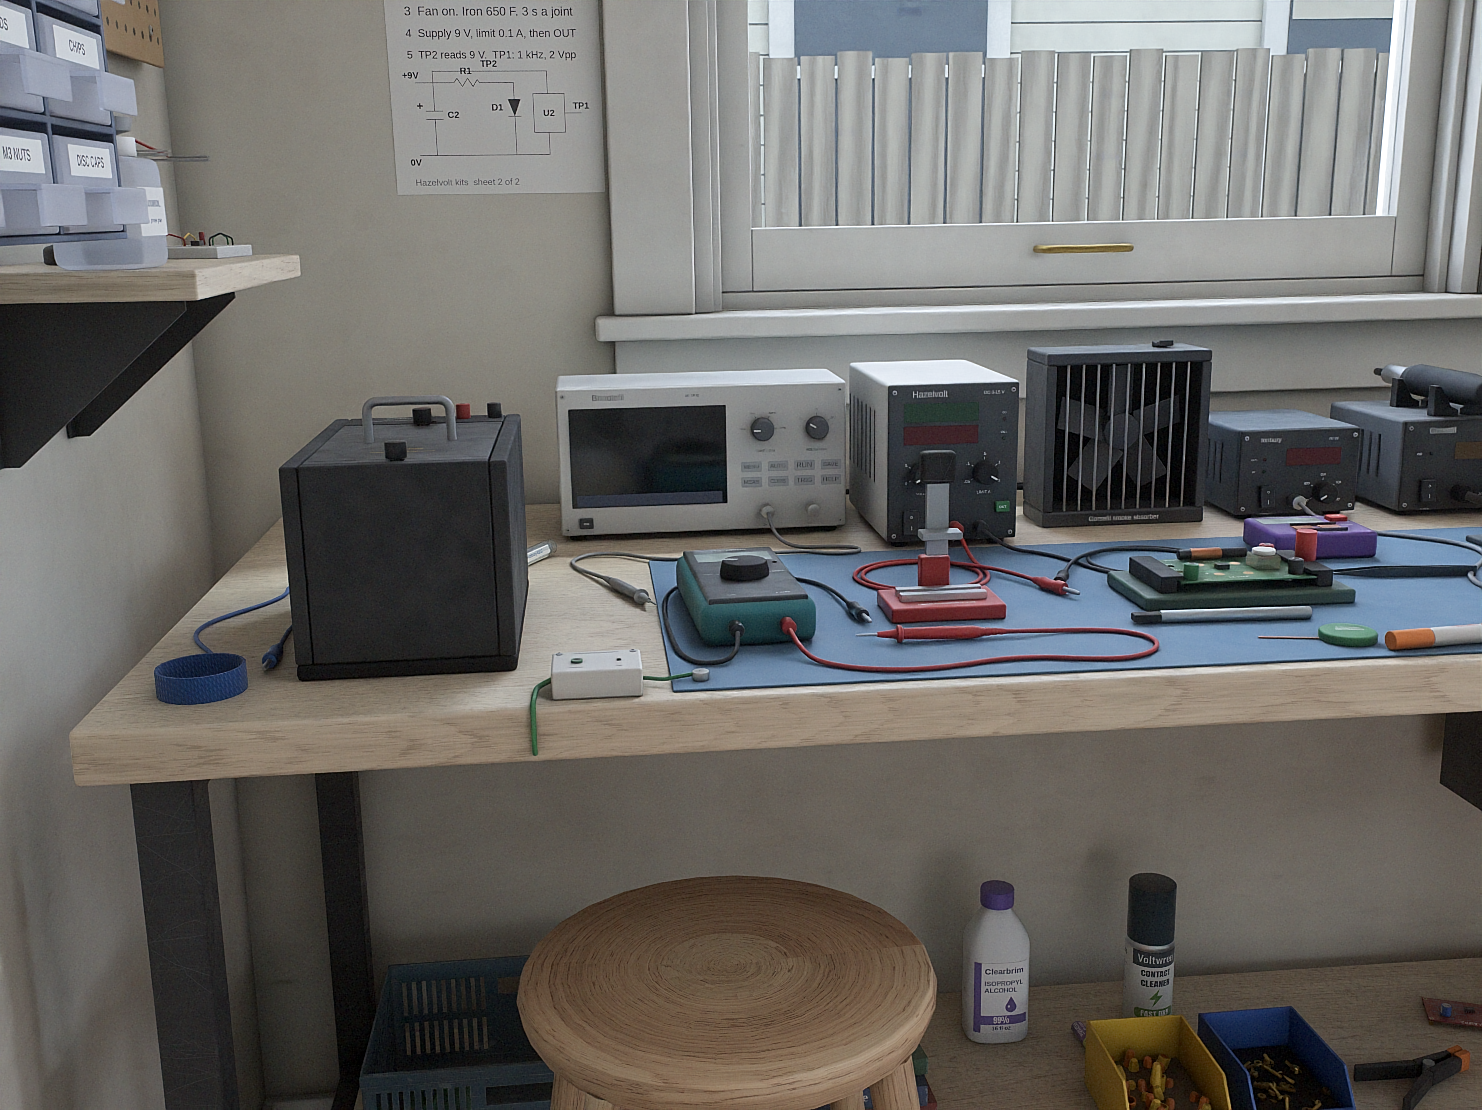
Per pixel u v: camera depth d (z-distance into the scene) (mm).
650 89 1530
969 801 1768
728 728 972
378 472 986
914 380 1366
